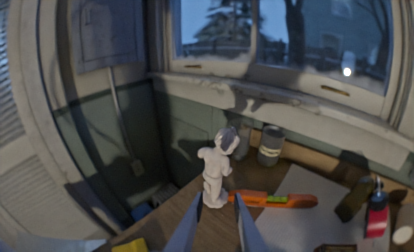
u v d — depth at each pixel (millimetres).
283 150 433
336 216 221
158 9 584
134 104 810
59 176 460
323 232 198
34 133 336
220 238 233
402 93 138
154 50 697
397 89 157
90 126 624
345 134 283
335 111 267
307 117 351
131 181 930
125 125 799
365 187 162
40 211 342
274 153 387
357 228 165
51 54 326
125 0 466
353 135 266
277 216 264
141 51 651
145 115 895
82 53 440
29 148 316
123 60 595
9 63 159
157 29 631
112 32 495
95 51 470
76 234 537
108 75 631
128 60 615
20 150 271
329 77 318
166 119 888
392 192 166
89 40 429
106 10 425
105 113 679
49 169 411
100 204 664
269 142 380
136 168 899
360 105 263
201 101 609
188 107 708
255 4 358
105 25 456
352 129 265
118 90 697
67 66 443
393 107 176
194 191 344
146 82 821
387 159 190
